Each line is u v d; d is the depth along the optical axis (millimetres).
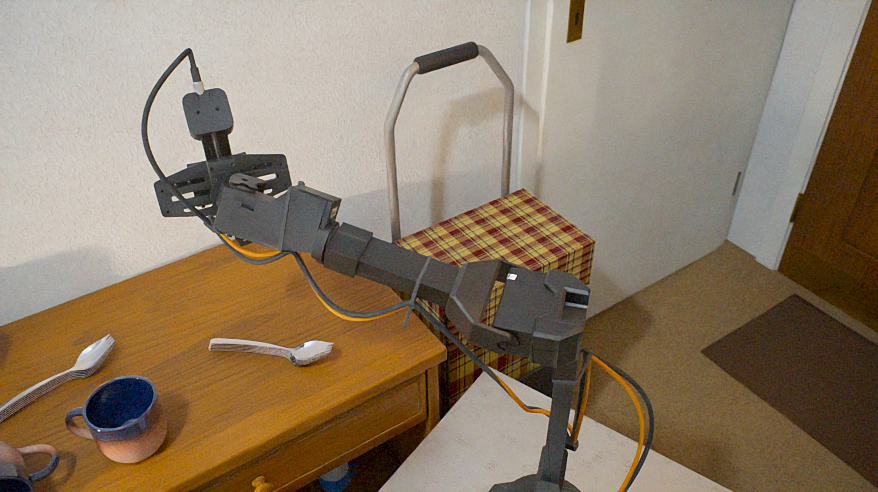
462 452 1093
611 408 1869
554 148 1638
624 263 2071
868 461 1723
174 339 1093
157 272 1218
